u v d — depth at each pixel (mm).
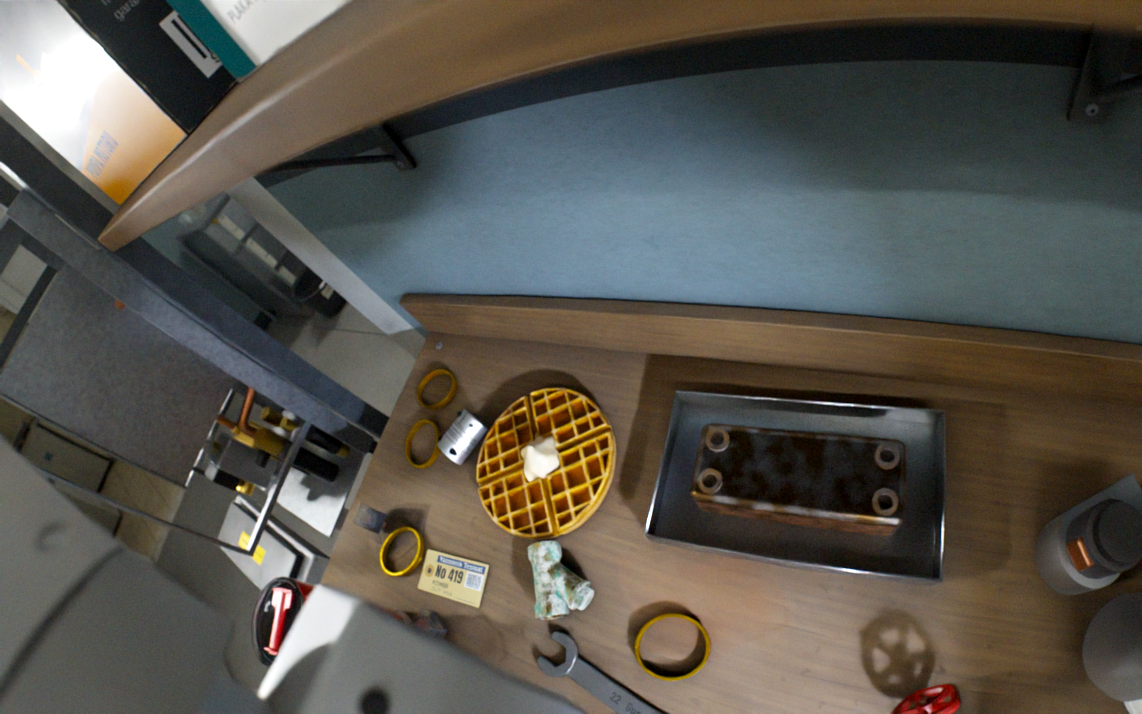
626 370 574
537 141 364
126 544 2662
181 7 148
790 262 383
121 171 235
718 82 268
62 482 421
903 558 353
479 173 419
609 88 299
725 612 400
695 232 395
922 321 372
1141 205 189
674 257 434
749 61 248
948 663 298
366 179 480
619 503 496
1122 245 217
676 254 429
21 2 115
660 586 436
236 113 112
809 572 387
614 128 329
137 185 246
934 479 371
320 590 107
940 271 321
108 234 254
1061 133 190
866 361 427
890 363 414
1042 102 183
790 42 228
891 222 305
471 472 593
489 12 62
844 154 276
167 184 150
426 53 72
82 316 485
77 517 63
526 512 521
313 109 92
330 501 854
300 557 782
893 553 359
